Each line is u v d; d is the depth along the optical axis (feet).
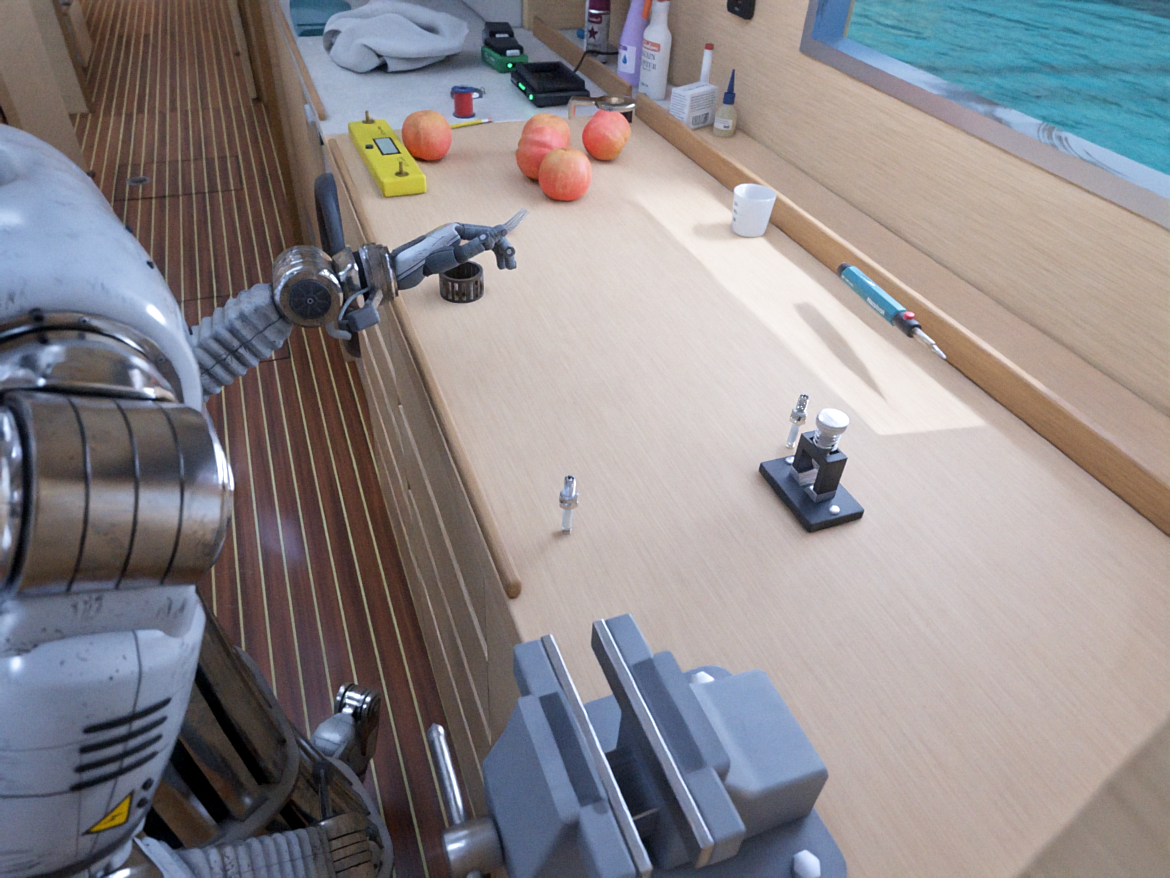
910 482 2.585
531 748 1.389
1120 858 0.513
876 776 1.805
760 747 1.583
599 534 2.338
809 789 1.575
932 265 3.794
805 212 3.833
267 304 2.600
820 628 2.116
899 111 3.879
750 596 2.188
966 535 2.411
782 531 2.385
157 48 16.163
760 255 3.785
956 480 2.604
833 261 3.664
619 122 4.446
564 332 3.176
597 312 3.308
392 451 4.937
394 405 4.273
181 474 1.211
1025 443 2.773
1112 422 2.893
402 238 3.736
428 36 5.805
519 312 3.277
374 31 5.723
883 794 1.773
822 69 4.332
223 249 9.762
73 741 1.195
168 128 12.784
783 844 1.632
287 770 2.655
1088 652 2.099
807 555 2.315
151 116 13.162
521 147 4.209
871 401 2.919
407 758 4.879
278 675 5.275
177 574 1.242
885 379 3.034
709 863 1.319
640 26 5.539
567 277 3.525
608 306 3.350
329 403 7.531
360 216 3.764
